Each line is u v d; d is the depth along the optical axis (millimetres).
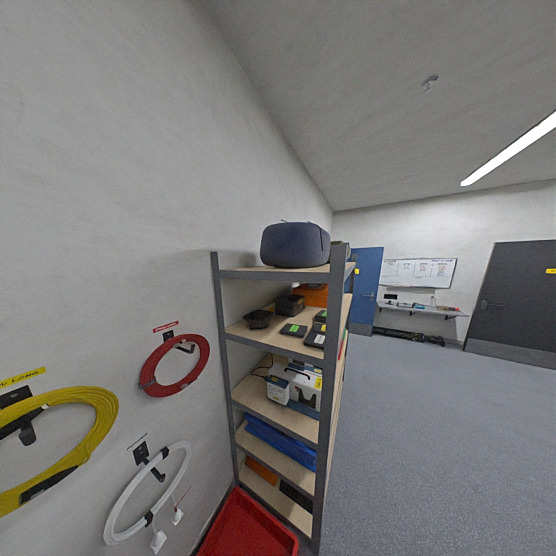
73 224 362
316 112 986
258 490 941
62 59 329
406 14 594
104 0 369
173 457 639
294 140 1216
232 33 635
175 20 496
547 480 1027
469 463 1118
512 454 1164
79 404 398
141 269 483
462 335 2586
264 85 827
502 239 2185
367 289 2769
